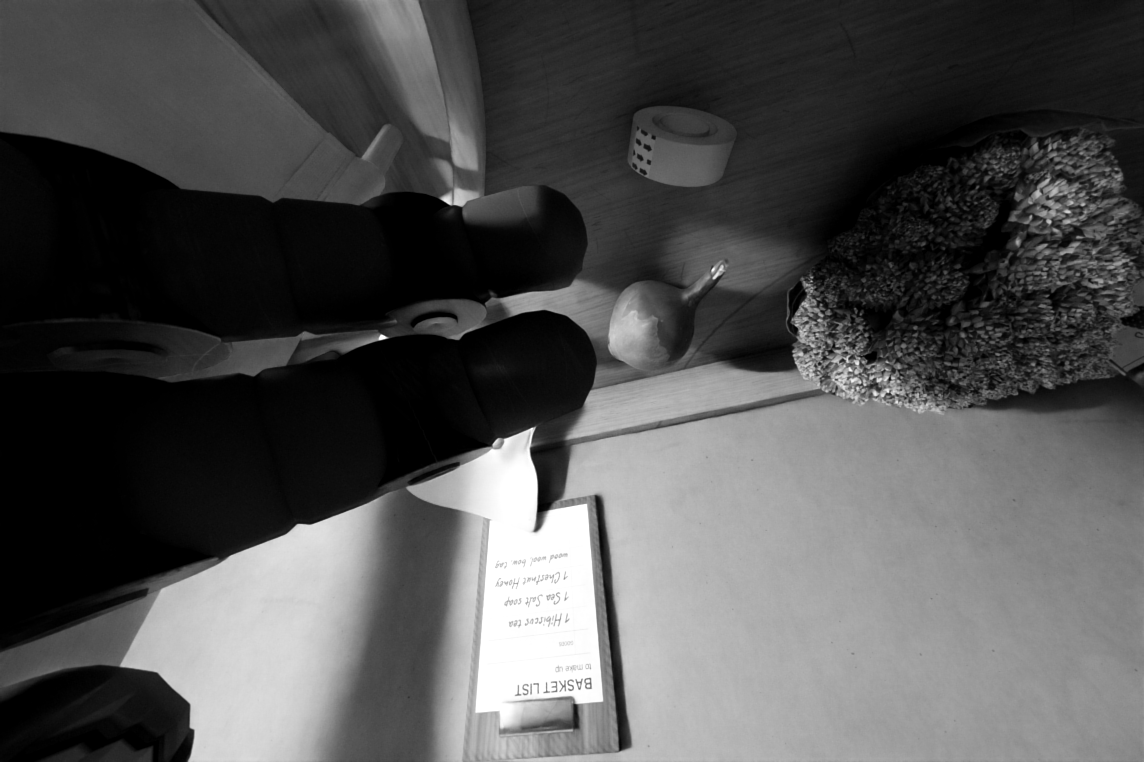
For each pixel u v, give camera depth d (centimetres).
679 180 18.2
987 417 31.5
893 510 29.4
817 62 19.1
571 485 37.7
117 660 5.8
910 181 19.3
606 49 18.0
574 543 33.3
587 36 17.5
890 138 22.6
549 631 29.9
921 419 32.8
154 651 38.9
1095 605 23.7
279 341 9.4
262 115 12.0
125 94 8.7
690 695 26.2
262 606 38.7
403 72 16.2
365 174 14.5
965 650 24.0
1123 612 23.2
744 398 36.1
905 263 19.2
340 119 17.4
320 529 42.5
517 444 36.6
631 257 27.8
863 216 22.1
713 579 29.8
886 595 26.6
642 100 19.8
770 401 35.9
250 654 36.1
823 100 20.6
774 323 35.4
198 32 11.0
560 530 34.3
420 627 33.5
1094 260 16.1
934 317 18.6
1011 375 19.8
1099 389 30.6
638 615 29.7
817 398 36.3
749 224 26.5
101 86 8.4
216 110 10.6
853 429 33.8
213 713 33.8
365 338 32.1
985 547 26.7
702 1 16.9
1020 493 28.0
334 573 38.8
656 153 17.6
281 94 12.8
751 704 25.1
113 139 8.3
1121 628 22.9
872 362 21.4
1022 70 20.3
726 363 39.0
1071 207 15.4
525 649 29.6
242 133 11.2
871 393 24.0
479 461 37.7
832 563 28.5
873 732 23.0
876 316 20.8
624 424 37.9
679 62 18.6
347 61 15.7
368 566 38.3
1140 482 26.6
